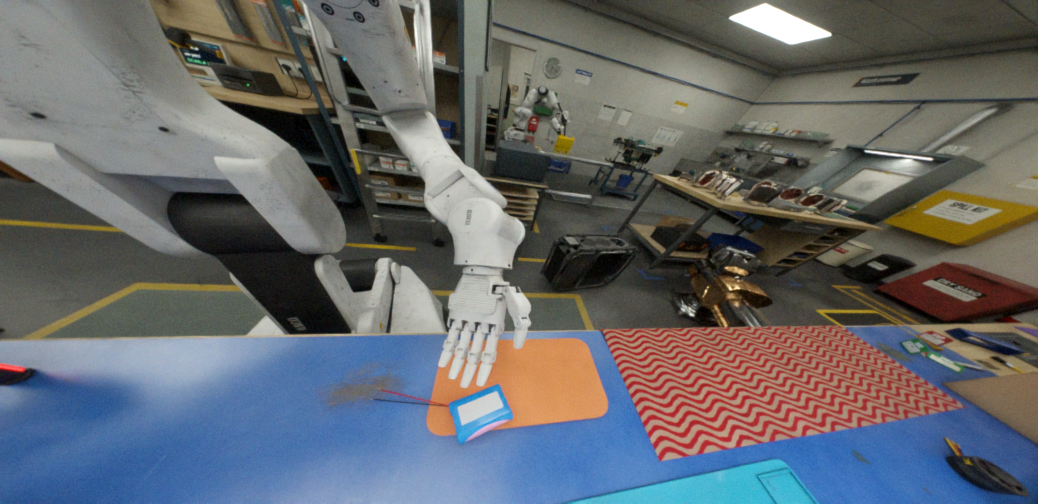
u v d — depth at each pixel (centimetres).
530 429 28.4
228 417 24.2
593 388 34.0
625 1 295.8
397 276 86.1
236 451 22.2
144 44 21.1
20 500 17.9
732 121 459.4
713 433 32.0
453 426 26.9
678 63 374.3
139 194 28.1
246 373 27.7
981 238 217.1
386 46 27.2
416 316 76.8
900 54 278.7
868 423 38.1
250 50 142.6
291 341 31.9
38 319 83.0
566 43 341.0
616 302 154.1
